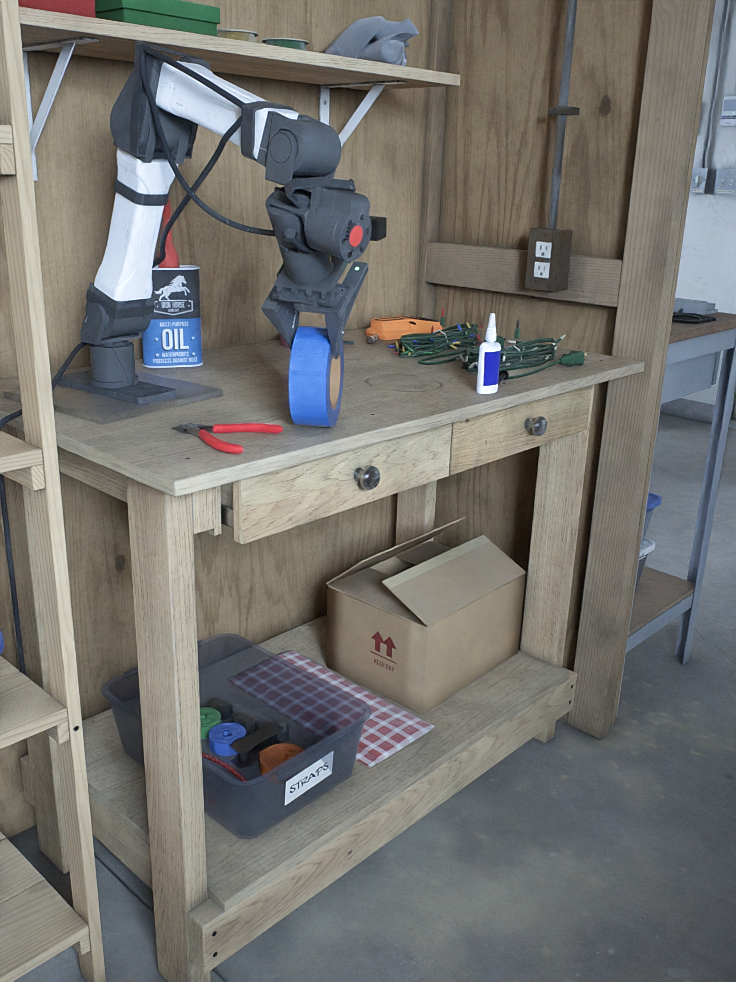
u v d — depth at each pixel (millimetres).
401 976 1409
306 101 1725
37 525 1136
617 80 1701
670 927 1518
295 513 1185
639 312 1732
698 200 4528
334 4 1715
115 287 1225
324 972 1412
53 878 1581
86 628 1663
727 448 4295
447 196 2030
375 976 1408
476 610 1798
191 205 1599
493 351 1400
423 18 1892
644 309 1723
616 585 1904
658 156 1638
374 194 1918
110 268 1228
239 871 1338
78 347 1316
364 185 1890
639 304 1728
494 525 2149
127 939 1461
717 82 4338
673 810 1803
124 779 1531
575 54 1747
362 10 1768
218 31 1409
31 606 1422
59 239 1438
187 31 1316
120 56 1381
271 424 1171
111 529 1648
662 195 1650
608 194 1765
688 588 2275
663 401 1956
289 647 1974
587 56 1731
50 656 1200
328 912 1528
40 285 1025
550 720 1906
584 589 1963
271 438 1150
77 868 1304
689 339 1887
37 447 1085
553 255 1783
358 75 1548
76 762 1231
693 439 4428
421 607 1708
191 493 1103
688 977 1423
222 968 1413
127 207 1182
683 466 4000
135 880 1583
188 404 1302
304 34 1682
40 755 1537
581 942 1483
